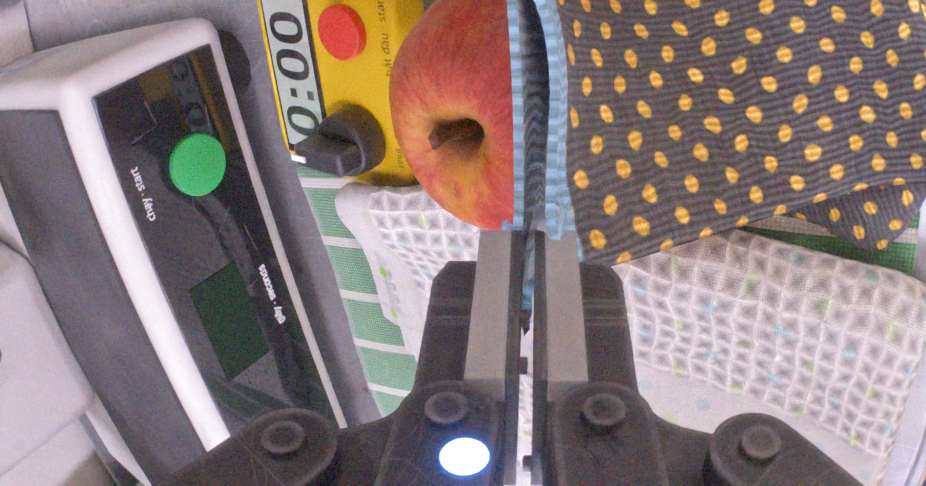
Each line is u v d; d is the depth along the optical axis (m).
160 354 0.302
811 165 0.161
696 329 0.207
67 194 0.276
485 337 0.097
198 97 0.283
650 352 0.228
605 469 0.076
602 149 0.146
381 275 0.306
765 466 0.073
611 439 0.079
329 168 0.244
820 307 0.172
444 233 0.247
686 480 0.079
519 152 0.116
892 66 0.136
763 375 0.201
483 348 0.095
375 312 0.350
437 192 0.183
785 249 0.184
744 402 0.212
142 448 0.431
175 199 0.284
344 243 0.337
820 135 0.158
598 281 0.112
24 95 0.277
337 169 0.242
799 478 0.070
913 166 0.141
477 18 0.159
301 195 0.342
